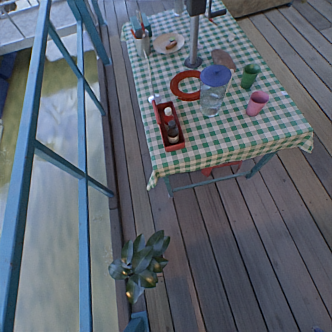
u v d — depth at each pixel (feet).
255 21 7.331
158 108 2.973
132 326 3.455
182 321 3.758
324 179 4.485
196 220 4.538
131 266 2.599
